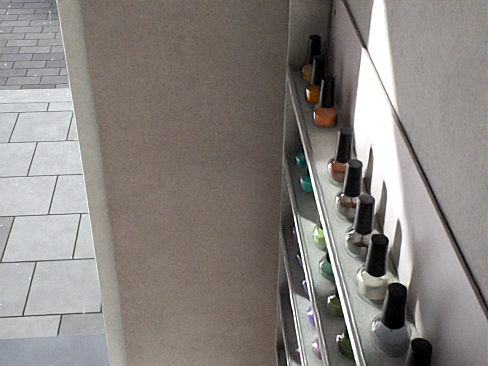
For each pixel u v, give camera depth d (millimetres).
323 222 746
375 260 631
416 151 623
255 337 1447
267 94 1133
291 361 1135
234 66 1104
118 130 1163
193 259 1326
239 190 1239
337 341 801
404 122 656
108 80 1111
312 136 874
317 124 896
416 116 620
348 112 874
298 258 1095
